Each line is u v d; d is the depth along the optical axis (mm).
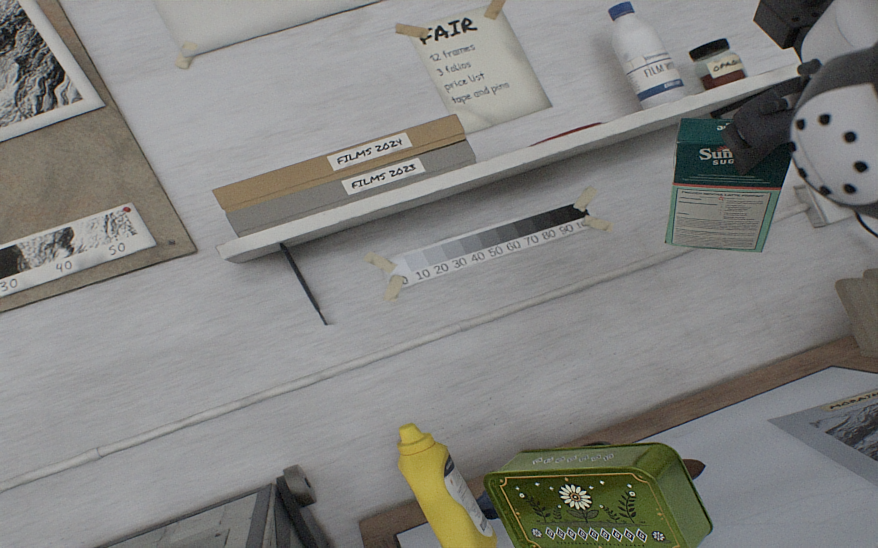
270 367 1072
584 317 1144
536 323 1132
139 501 1046
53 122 1005
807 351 1202
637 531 678
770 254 1191
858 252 1215
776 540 652
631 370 1156
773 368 1117
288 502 933
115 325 1039
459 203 1112
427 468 782
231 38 1055
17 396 1020
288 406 1076
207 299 1057
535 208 1130
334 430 1087
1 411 1017
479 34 1113
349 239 1087
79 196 1016
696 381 1173
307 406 1080
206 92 1055
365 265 1091
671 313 1165
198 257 1055
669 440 967
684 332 1169
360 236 1090
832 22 418
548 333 1135
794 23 492
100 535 1038
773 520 687
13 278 1002
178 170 1050
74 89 1011
